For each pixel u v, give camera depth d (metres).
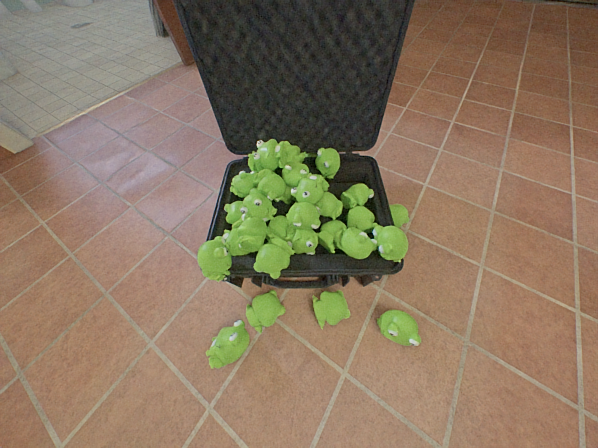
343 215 0.514
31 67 1.163
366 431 0.336
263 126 0.508
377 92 0.446
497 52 1.029
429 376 0.370
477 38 1.127
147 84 1.000
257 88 0.443
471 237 0.509
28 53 1.278
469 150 0.670
